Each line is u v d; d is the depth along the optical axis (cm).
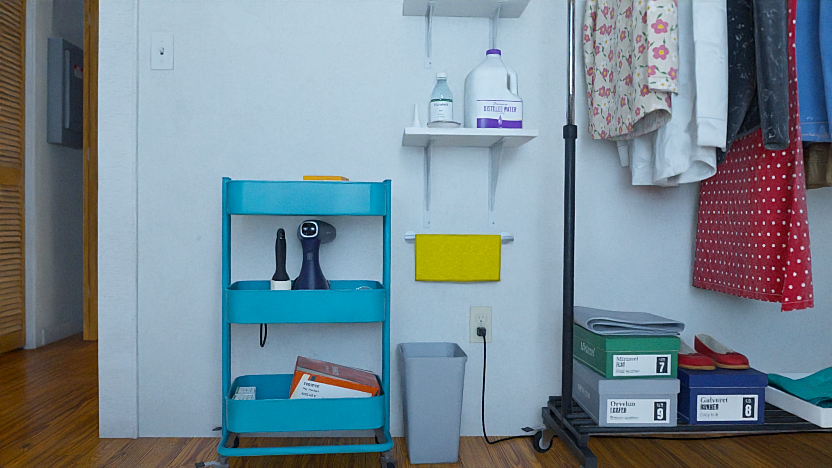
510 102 205.9
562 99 223.6
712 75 160.1
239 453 178.4
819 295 229.0
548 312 224.8
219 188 219.1
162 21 217.3
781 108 158.7
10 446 208.0
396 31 220.8
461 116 222.2
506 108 205.7
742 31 169.7
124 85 215.4
